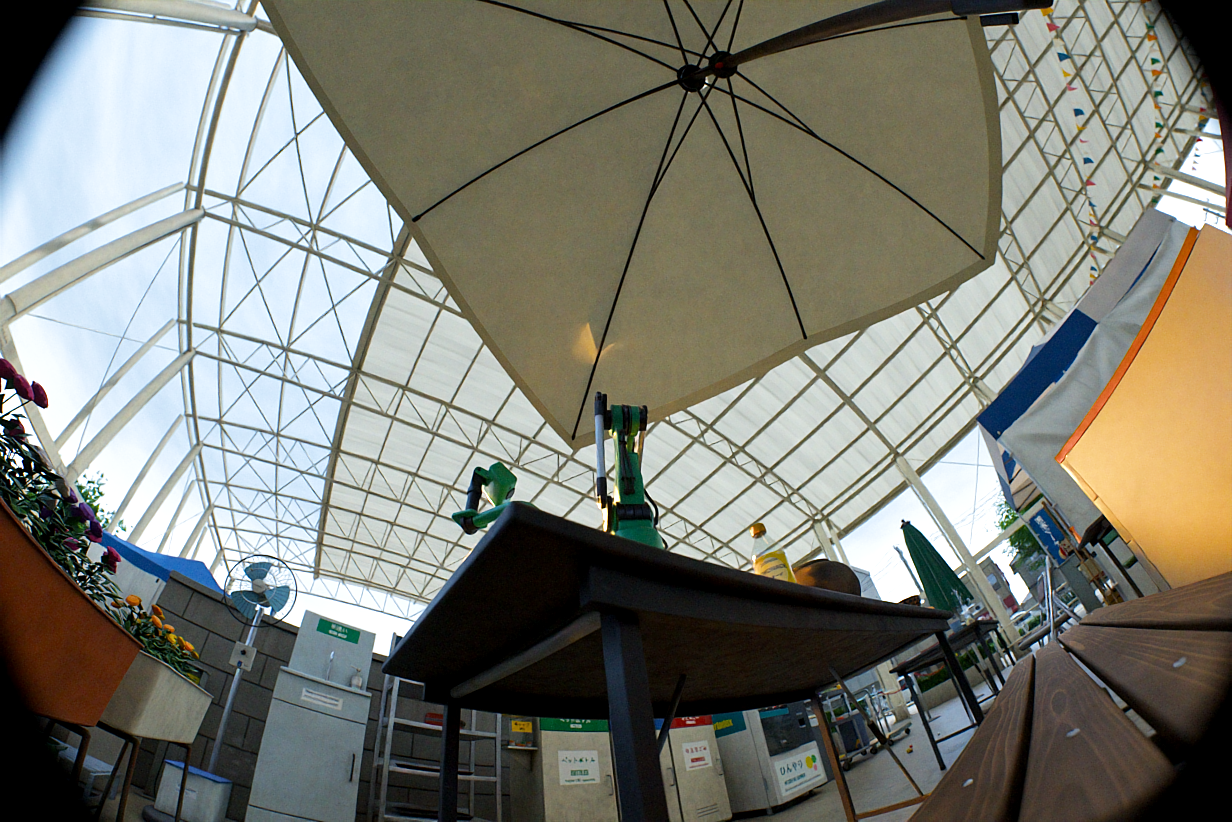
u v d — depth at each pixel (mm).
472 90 1321
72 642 167
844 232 1886
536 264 1824
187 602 1331
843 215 1854
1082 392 1937
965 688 705
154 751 694
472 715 1863
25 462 152
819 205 1850
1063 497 1873
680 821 1601
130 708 292
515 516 278
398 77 1157
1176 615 118
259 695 1323
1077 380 2005
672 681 643
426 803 1466
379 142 1268
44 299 1522
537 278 1857
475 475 863
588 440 2330
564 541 295
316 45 926
